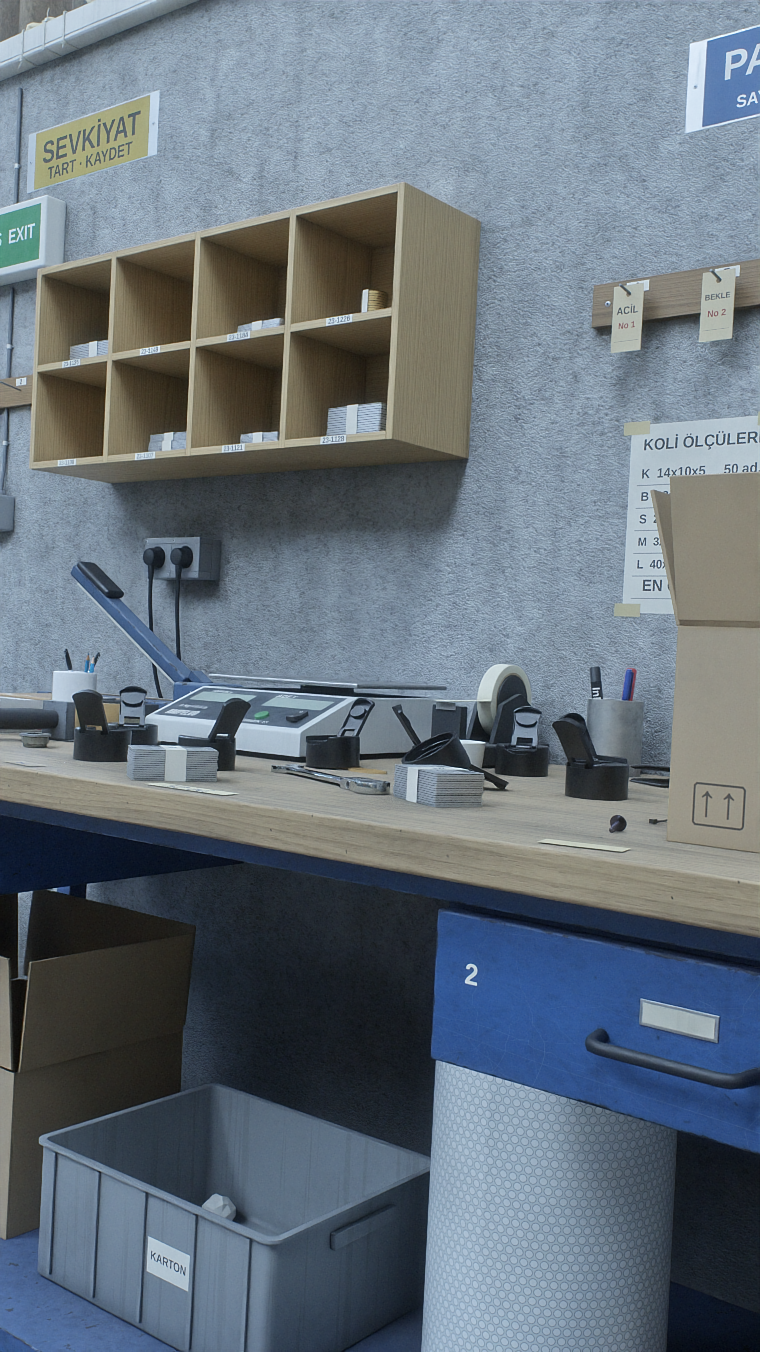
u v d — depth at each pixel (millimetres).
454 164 2008
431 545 2022
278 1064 2204
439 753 1393
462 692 1980
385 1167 1660
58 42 2571
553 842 1033
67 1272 1589
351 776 1523
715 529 1040
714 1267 1711
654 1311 1326
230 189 2316
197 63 2375
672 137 1779
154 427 2301
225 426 2150
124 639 2474
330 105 2170
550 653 1884
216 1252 1430
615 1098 1007
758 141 1702
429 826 1102
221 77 2335
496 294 1955
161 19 2438
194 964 2337
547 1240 1281
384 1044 2062
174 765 1366
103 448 2229
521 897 1068
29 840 1796
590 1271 1282
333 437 1902
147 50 2462
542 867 1010
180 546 2304
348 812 1172
